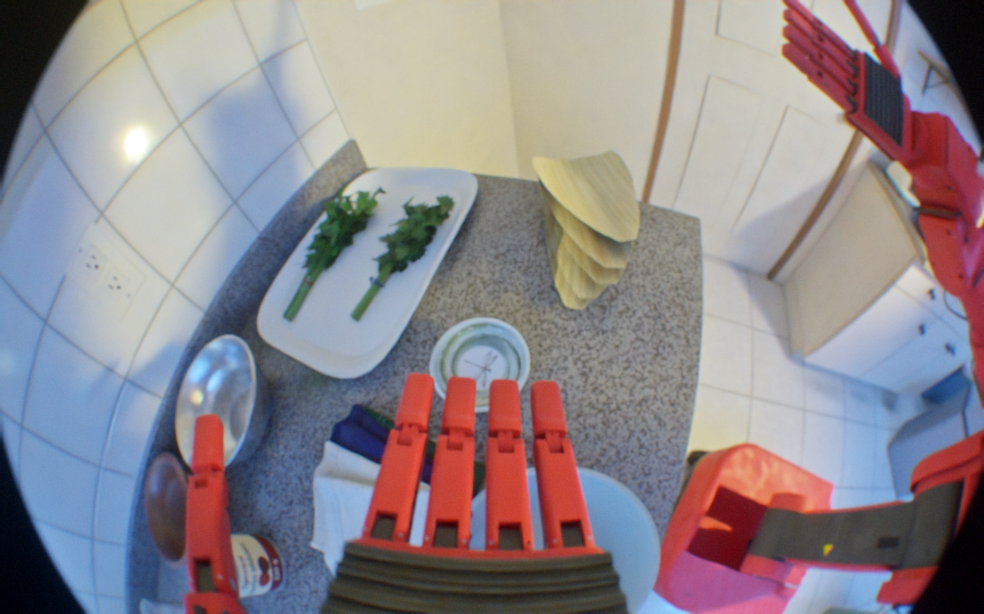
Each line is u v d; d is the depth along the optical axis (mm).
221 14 169
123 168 152
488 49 843
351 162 514
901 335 509
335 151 486
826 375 976
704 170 1055
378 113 551
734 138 871
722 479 616
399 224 422
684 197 1213
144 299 227
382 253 417
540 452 116
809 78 112
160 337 257
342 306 378
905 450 484
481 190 464
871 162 501
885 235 478
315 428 300
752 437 948
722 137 896
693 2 533
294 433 298
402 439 118
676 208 1282
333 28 353
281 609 182
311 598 195
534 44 889
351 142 496
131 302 207
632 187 340
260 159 351
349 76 442
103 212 143
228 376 322
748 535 609
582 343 318
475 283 373
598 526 213
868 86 76
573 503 94
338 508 233
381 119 566
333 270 415
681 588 484
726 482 608
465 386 142
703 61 699
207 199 290
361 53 438
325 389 324
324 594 199
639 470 245
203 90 215
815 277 956
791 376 1029
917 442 408
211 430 89
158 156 196
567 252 358
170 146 207
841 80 95
